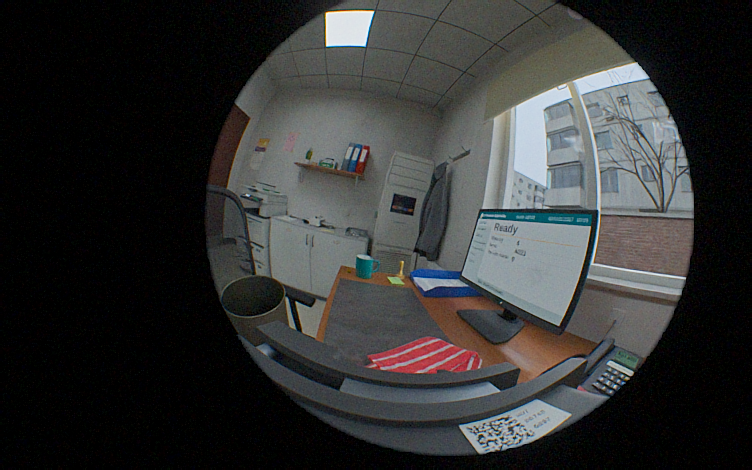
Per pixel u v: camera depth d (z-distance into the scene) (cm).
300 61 69.3
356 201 199.4
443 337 38.5
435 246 143.5
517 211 55.1
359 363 5.2
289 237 116.6
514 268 48.7
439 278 95.3
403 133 219.8
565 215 38.3
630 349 12.5
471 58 118.7
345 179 191.5
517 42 78.4
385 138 210.0
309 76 109.7
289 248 116.2
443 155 192.2
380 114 203.2
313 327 83.5
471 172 128.7
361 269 67.4
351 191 196.0
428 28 76.2
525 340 38.1
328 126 171.9
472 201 120.1
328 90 158.9
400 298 58.8
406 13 51.7
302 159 159.9
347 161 168.3
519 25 54.4
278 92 104.5
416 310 52.2
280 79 79.1
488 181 109.7
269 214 103.5
